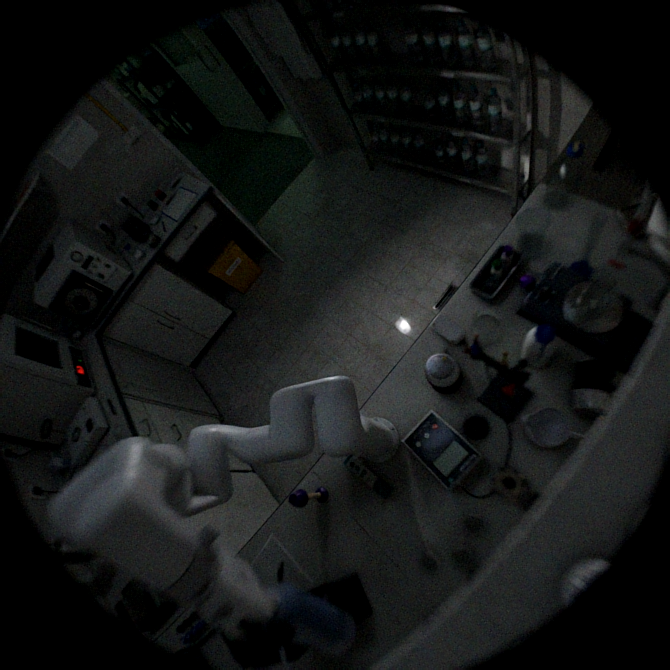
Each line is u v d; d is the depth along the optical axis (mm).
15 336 1492
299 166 3032
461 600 277
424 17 1242
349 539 821
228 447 669
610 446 269
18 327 1485
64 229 1764
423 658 266
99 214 1963
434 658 262
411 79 1682
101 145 1743
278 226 2820
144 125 1847
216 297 2580
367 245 2295
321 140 2794
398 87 1802
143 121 1826
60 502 280
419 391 887
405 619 691
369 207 2424
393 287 2072
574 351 748
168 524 277
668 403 254
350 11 1291
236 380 2374
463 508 735
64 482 1484
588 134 923
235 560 376
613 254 776
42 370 1355
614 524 243
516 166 1531
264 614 318
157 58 3495
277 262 2650
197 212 1928
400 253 2145
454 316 920
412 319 1932
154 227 2008
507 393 572
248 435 676
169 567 263
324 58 1763
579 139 933
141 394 1733
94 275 1715
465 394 831
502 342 836
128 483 266
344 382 669
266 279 2633
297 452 645
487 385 815
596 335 678
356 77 1948
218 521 1316
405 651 276
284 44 1917
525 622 243
